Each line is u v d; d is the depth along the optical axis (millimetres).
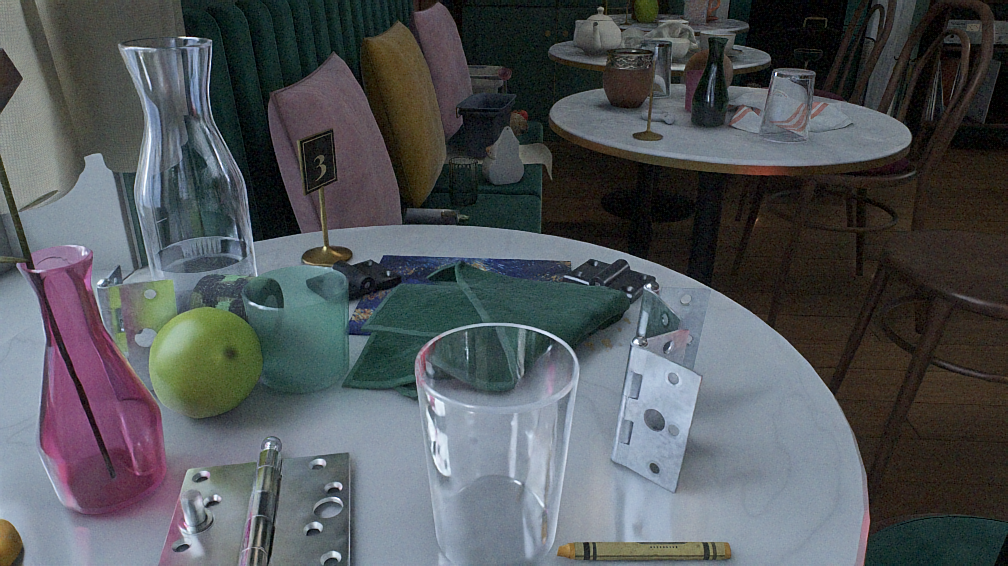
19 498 391
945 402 1784
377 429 449
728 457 427
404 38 1661
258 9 1089
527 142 2199
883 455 1417
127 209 920
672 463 394
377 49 1490
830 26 4015
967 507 1450
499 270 661
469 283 576
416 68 1639
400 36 1649
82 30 655
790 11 3995
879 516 1426
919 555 702
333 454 419
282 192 1183
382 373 497
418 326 546
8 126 574
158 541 364
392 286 629
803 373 512
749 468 419
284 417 459
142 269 943
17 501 388
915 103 3887
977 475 1538
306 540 359
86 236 925
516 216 1610
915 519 760
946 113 1932
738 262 2419
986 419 1721
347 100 1111
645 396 394
